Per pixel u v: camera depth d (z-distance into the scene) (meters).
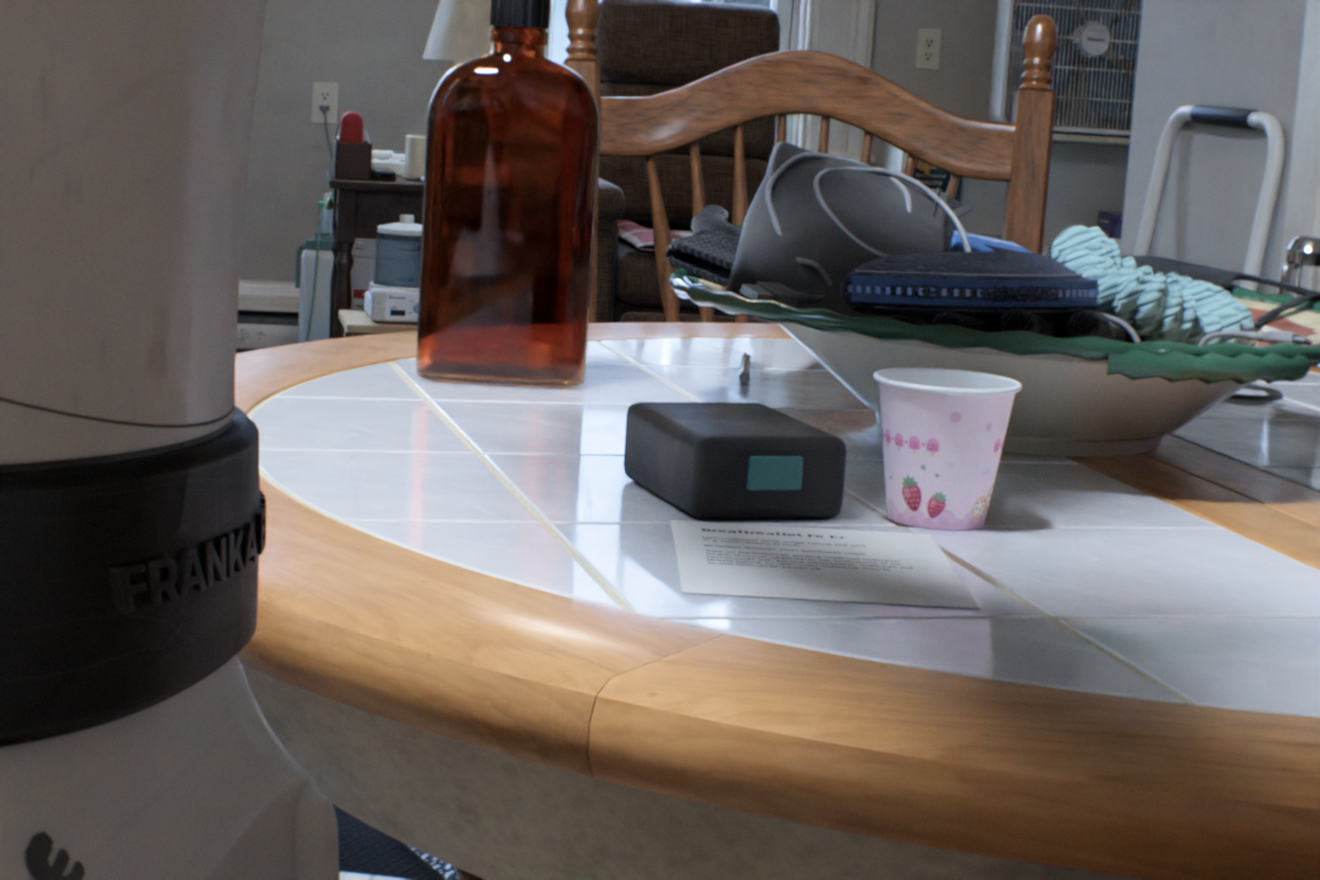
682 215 5.909
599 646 0.744
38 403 0.316
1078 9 6.489
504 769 0.825
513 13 1.249
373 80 6.397
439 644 0.741
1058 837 0.648
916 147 2.102
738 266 1.201
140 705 0.325
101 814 0.318
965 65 6.664
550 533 0.916
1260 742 0.682
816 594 0.834
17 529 0.311
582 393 1.275
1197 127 3.394
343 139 5.478
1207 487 1.106
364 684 0.753
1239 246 3.235
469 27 5.596
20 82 0.305
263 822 0.350
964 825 0.656
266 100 6.359
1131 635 0.804
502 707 0.718
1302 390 1.485
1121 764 0.652
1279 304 1.317
